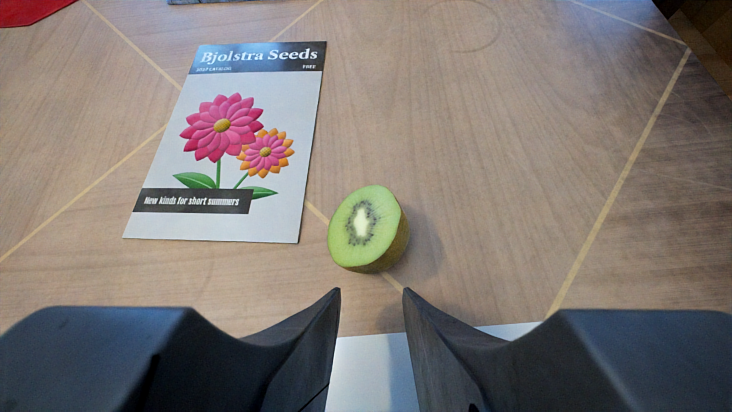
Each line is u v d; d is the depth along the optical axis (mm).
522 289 171
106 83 273
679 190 188
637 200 188
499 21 267
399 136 222
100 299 187
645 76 228
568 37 252
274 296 180
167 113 251
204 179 216
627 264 172
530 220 187
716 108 211
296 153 220
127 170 229
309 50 267
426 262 181
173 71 273
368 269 146
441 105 232
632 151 202
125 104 259
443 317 86
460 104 231
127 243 202
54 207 220
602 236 180
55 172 233
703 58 1169
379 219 153
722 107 211
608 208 187
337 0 299
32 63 294
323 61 260
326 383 104
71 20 320
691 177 191
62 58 294
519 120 220
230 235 196
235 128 234
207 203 208
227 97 249
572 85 230
